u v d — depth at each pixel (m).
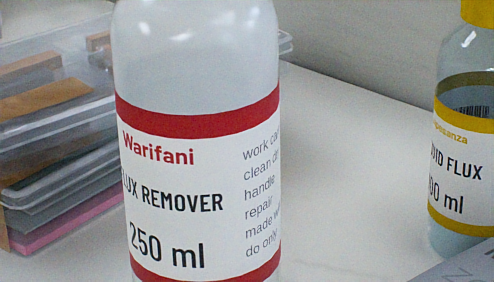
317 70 0.677
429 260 0.487
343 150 0.581
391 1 0.615
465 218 0.467
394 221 0.517
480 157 0.450
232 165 0.397
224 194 0.402
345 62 0.658
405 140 0.589
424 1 0.599
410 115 0.615
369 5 0.628
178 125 0.387
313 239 0.505
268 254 0.429
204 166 0.395
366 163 0.567
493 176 0.453
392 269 0.481
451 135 0.454
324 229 0.512
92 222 0.522
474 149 0.450
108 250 0.501
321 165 0.567
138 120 0.394
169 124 0.387
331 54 0.664
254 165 0.403
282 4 0.677
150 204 0.409
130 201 0.419
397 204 0.530
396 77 0.634
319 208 0.529
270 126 0.405
